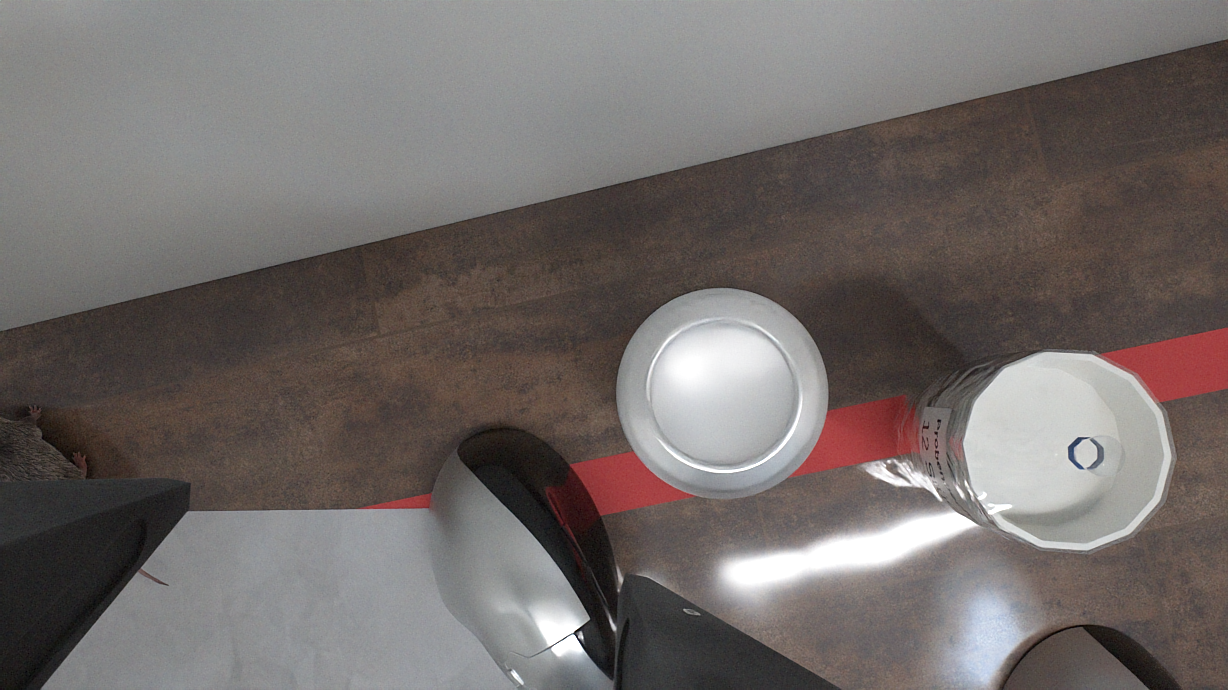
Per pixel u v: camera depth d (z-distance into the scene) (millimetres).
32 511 95
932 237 356
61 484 108
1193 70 350
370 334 377
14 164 222
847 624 349
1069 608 341
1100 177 351
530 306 371
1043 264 351
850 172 361
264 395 380
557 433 366
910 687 344
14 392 392
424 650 364
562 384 367
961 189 356
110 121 209
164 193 266
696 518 358
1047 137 354
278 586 372
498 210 372
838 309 358
